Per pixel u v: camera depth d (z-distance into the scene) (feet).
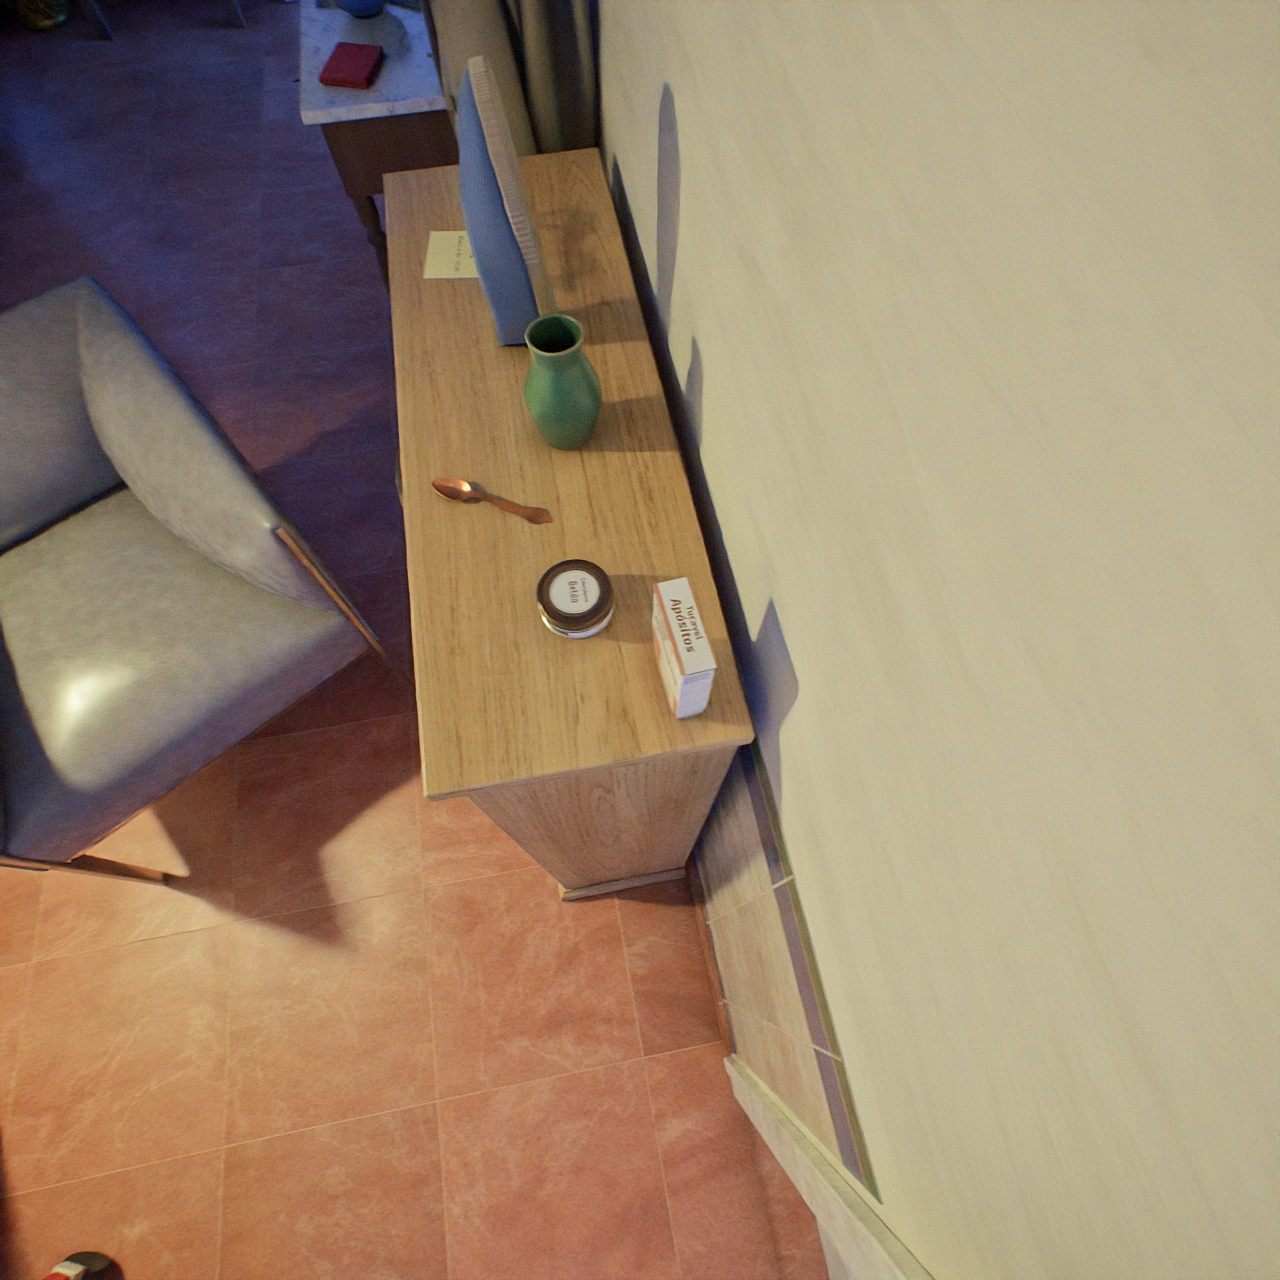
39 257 7.471
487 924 4.807
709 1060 4.475
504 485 2.141
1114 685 0.624
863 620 1.163
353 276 7.343
